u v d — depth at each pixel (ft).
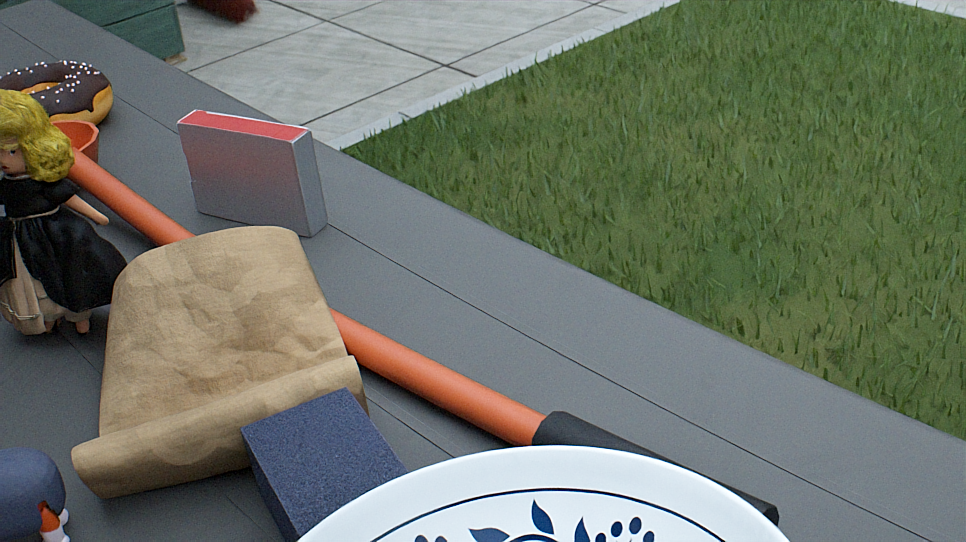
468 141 6.748
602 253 5.605
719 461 1.607
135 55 3.065
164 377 1.650
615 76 7.621
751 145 6.672
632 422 1.687
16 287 1.759
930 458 1.603
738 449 1.630
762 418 1.694
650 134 6.750
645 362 1.823
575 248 5.648
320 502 1.340
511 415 1.603
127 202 2.121
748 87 7.433
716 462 1.605
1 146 1.677
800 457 1.612
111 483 1.428
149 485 1.474
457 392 1.654
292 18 8.753
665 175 6.345
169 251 1.727
